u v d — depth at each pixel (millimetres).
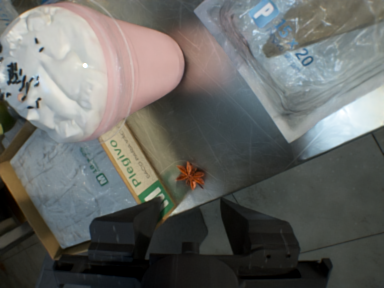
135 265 158
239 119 248
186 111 272
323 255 1154
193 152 283
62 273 150
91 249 159
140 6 257
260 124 241
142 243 184
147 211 192
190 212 1298
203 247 1475
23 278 3063
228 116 253
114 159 276
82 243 414
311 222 1134
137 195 278
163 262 135
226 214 211
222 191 282
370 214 1004
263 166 252
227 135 259
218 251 1435
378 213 988
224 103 250
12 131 445
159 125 293
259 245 149
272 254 147
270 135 239
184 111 273
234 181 272
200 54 245
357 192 1003
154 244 1033
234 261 150
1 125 372
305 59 164
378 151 923
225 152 266
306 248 1184
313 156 227
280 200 1171
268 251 147
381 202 971
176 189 310
